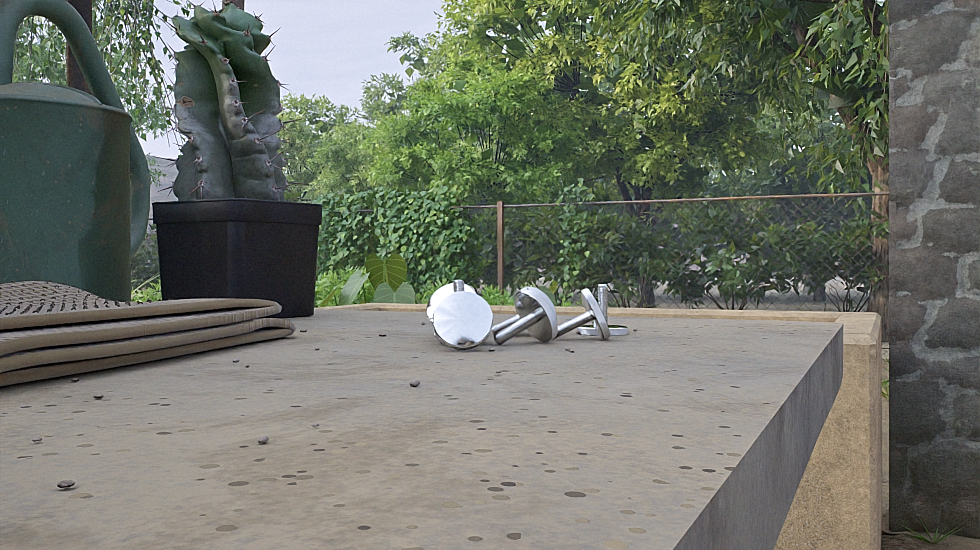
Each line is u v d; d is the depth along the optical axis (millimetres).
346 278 6516
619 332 519
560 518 156
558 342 475
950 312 2652
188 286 666
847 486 1841
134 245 836
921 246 2695
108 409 264
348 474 183
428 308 490
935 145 2673
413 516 153
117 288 712
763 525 241
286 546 137
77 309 438
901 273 2709
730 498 192
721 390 307
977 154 2628
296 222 686
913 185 2692
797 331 553
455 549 138
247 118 664
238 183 683
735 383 325
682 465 197
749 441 225
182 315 440
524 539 144
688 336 508
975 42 2624
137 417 250
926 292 2685
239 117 664
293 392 297
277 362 384
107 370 359
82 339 338
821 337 520
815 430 407
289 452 204
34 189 657
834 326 599
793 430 315
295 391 299
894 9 2706
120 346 352
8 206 651
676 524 155
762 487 239
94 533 144
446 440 217
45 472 186
